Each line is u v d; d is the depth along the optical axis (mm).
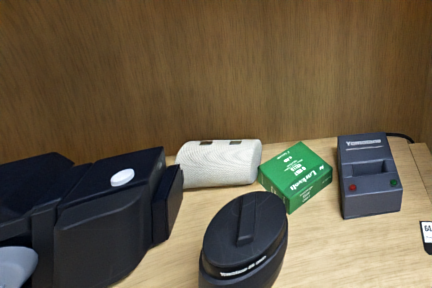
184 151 375
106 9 352
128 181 302
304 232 347
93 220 284
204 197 378
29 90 371
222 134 433
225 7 373
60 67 367
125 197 295
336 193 390
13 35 350
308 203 376
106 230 290
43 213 289
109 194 298
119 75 379
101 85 380
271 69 413
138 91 390
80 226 283
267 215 303
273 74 416
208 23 376
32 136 388
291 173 383
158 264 327
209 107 415
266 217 301
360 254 332
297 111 444
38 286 310
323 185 391
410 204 385
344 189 355
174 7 363
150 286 315
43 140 392
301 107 443
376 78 451
